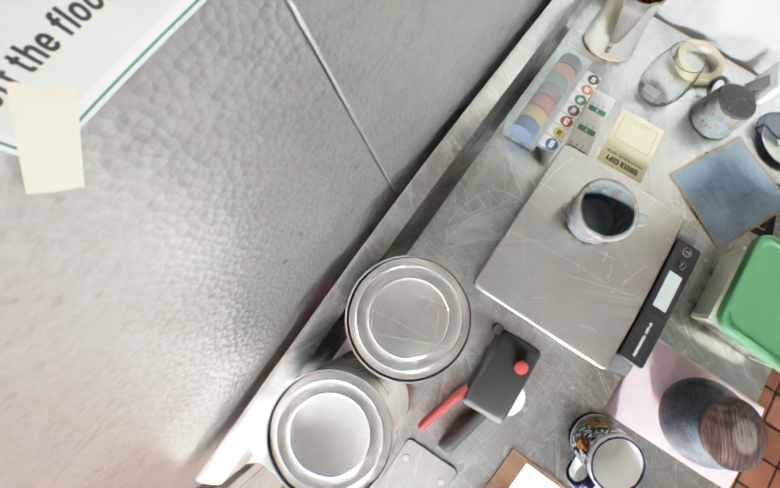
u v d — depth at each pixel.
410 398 0.502
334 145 0.298
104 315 0.180
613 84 0.649
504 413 0.475
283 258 0.334
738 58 0.687
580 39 0.672
